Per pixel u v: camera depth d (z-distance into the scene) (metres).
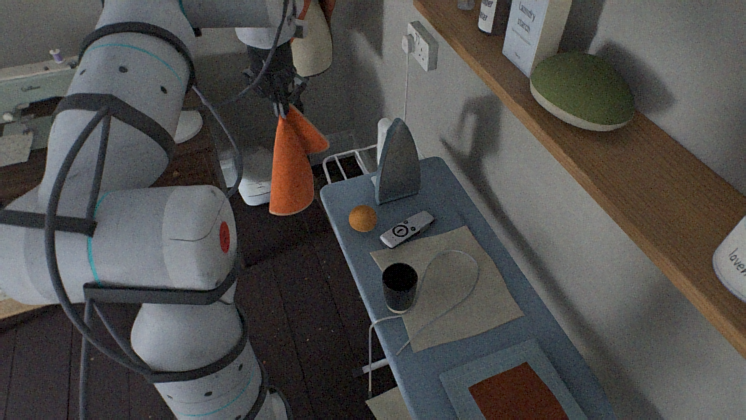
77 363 1.934
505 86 0.816
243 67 2.150
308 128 1.005
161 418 1.787
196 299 0.422
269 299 2.117
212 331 0.463
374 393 1.838
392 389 1.697
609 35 0.785
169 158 0.500
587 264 1.005
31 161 1.596
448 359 1.001
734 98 0.623
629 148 0.708
